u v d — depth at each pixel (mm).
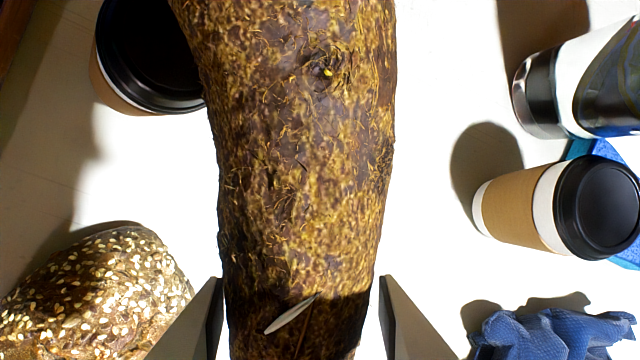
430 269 513
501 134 547
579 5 588
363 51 210
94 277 376
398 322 214
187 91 325
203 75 224
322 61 207
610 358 570
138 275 385
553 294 564
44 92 401
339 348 231
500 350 512
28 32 399
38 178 398
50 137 402
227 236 230
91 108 412
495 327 505
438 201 519
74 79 409
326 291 221
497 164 544
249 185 216
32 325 364
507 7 555
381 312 243
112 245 389
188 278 433
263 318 224
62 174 403
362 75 212
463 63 534
